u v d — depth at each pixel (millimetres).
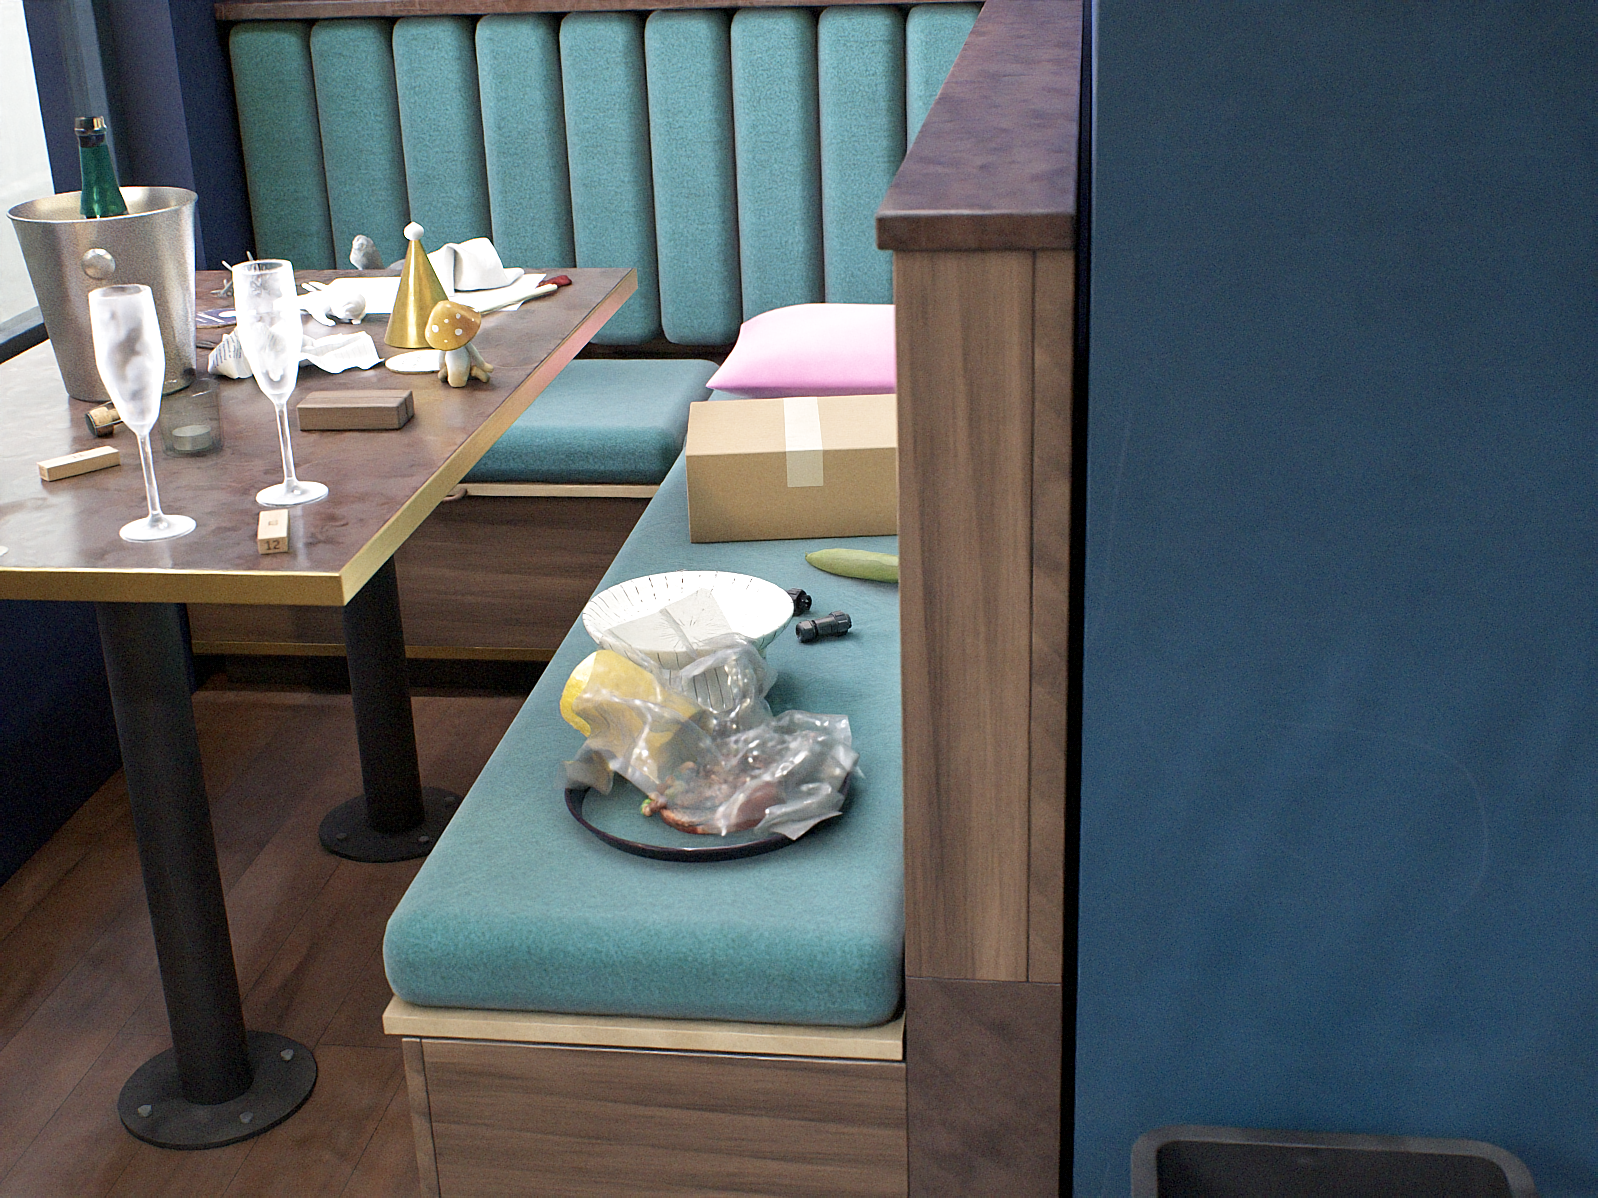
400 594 3206
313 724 3195
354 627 2710
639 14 3344
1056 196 1433
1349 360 1290
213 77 3354
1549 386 1278
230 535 1794
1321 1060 1486
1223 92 1239
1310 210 1258
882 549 2508
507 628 3202
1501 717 1366
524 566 3157
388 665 2735
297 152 3409
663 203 3357
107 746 3030
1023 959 1616
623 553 2541
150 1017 2420
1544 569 1323
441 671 3299
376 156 3392
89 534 1811
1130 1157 1541
